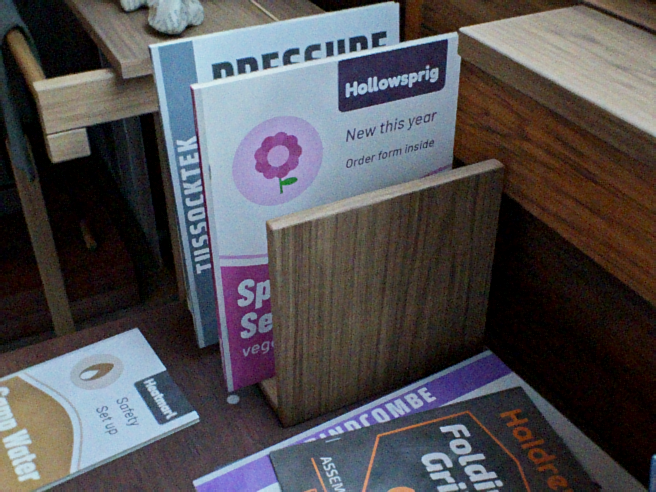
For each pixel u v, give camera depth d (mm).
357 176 649
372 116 626
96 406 704
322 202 646
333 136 619
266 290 667
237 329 674
